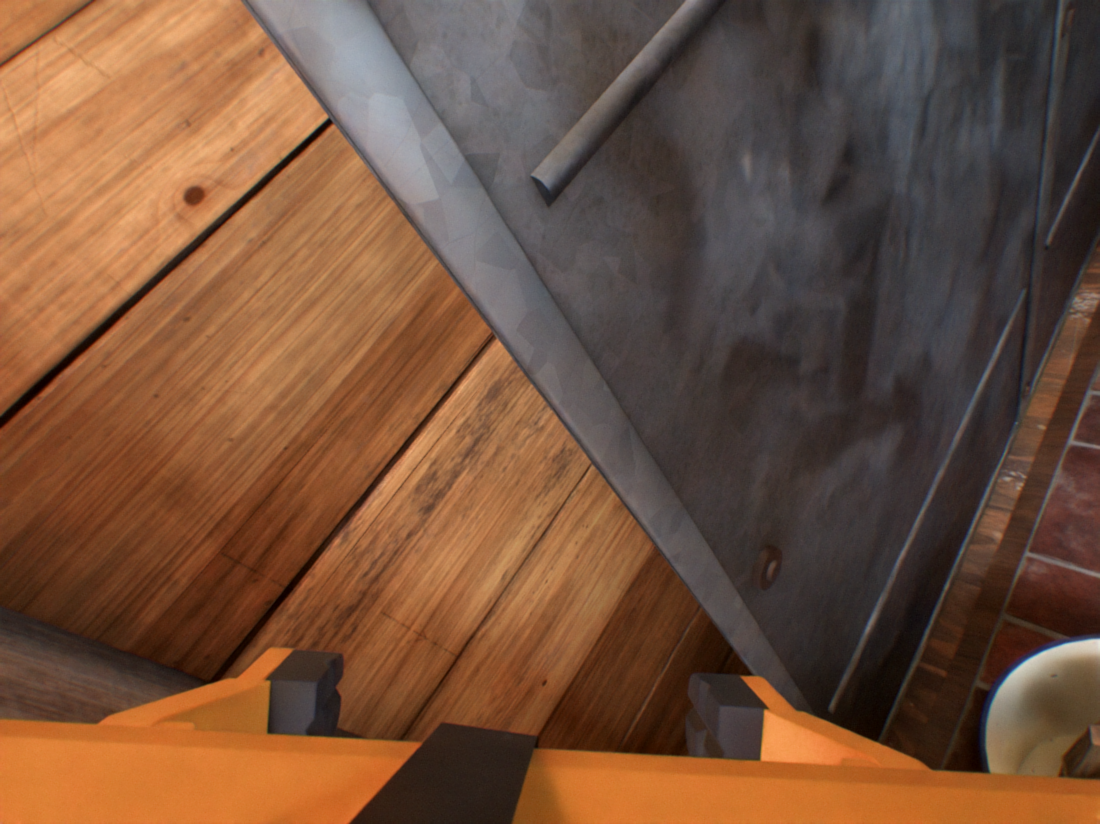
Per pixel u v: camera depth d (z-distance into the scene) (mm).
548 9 158
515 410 426
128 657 281
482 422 407
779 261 277
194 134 258
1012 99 479
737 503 308
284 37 114
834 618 481
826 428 369
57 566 260
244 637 327
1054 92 553
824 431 368
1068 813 66
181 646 305
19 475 244
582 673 570
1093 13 607
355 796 60
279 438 314
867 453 438
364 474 354
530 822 58
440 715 447
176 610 299
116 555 275
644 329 219
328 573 353
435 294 359
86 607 272
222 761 64
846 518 440
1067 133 659
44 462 249
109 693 243
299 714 103
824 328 331
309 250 302
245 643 333
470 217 152
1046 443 910
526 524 463
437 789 55
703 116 214
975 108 421
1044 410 944
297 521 332
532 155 166
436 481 392
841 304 339
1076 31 574
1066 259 867
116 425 263
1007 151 506
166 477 282
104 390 257
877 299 377
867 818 62
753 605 356
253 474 309
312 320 312
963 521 793
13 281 229
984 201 493
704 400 261
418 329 356
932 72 351
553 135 169
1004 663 770
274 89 275
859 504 454
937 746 753
